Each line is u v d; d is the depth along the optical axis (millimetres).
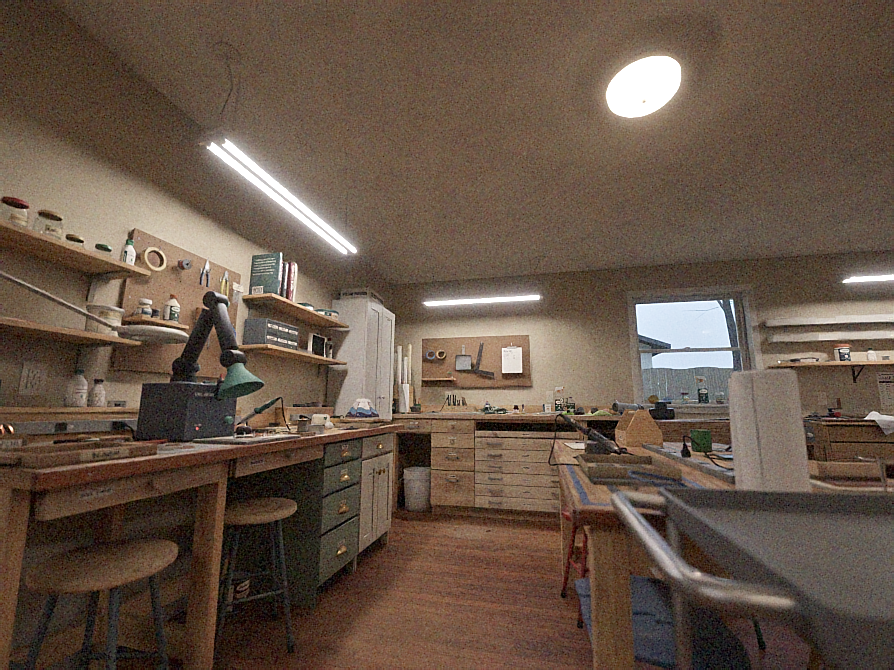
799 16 1385
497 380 4131
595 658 753
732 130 1993
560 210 2856
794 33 1452
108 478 881
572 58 1591
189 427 1391
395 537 2833
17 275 1243
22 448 915
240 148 1593
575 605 1861
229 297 2112
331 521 1963
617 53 1563
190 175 1917
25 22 1266
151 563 1010
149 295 1665
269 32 1479
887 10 1345
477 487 3357
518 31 1476
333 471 2002
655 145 2124
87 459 870
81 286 1430
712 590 306
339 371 3085
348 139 2098
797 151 2145
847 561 410
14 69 1239
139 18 1412
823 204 2708
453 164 2317
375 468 2511
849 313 3472
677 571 333
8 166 1224
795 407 761
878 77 1634
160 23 1434
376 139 2098
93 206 1477
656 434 1874
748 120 1919
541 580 2136
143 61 1597
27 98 1274
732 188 2532
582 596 1028
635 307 4063
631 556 756
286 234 2666
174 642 1250
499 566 2325
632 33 1475
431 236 3315
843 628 254
